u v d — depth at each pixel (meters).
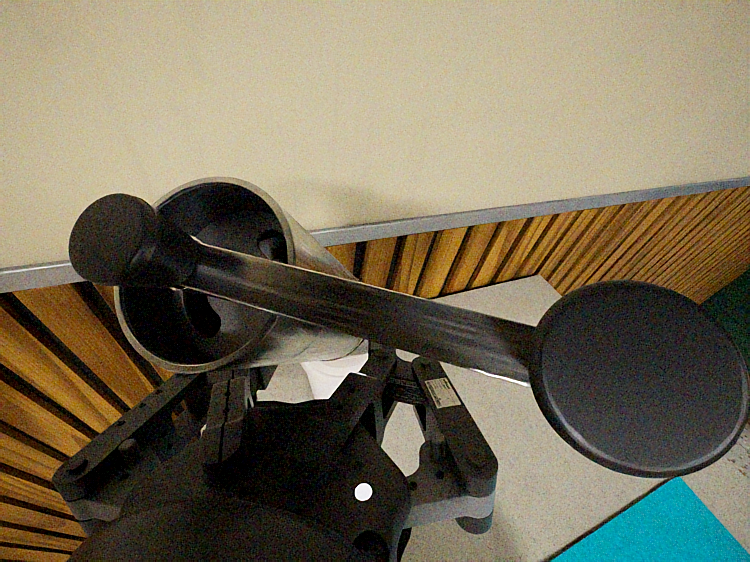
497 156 0.403
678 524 0.367
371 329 0.063
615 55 0.360
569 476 0.390
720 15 0.374
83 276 0.058
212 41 0.224
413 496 0.090
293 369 0.438
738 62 0.445
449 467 0.098
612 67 0.370
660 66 0.396
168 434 0.124
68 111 0.223
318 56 0.254
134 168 0.263
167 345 0.090
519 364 0.056
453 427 0.102
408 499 0.087
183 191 0.090
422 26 0.267
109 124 0.236
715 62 0.428
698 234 0.878
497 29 0.291
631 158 0.514
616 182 0.548
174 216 0.096
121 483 0.101
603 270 0.806
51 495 0.583
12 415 0.403
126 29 0.205
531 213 0.509
